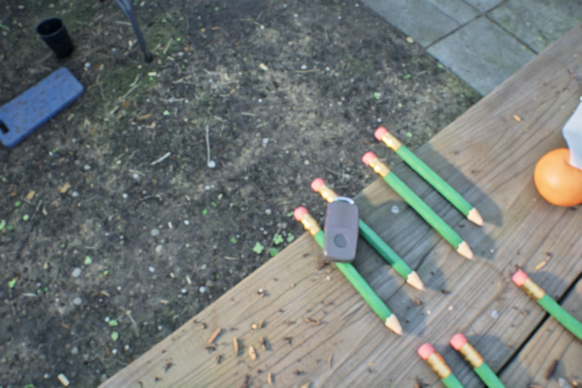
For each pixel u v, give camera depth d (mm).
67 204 1281
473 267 370
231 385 320
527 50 1662
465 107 1489
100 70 1579
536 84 487
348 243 354
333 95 1512
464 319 346
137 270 1174
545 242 381
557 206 401
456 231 387
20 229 1234
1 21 1736
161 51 1626
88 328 1088
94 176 1332
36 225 1241
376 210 398
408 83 1545
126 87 1529
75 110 1476
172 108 1479
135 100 1496
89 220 1252
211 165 1351
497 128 450
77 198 1291
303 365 328
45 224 1244
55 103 1461
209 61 1596
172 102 1492
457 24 1727
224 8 1763
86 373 1027
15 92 1529
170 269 1177
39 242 1212
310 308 351
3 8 1779
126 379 320
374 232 380
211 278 1161
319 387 320
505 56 1636
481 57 1625
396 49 1636
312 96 1505
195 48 1633
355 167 1356
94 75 1566
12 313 1102
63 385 1010
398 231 387
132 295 1137
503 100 471
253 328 343
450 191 397
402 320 346
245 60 1600
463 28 1716
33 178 1325
